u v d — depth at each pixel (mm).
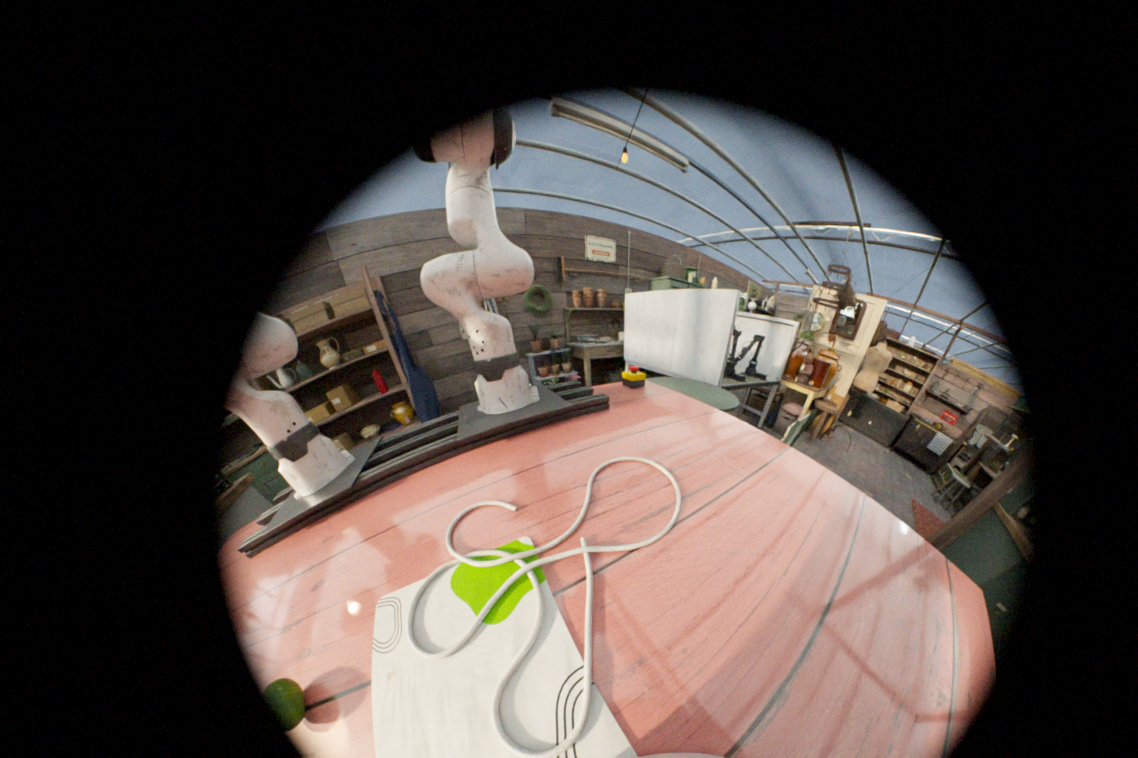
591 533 292
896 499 1675
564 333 2184
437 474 384
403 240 771
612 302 2100
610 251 1752
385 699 115
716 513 324
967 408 1462
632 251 1857
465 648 171
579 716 138
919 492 1815
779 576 244
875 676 136
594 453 437
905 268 1142
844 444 2599
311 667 104
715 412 639
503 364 427
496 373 430
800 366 1944
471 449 449
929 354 1654
